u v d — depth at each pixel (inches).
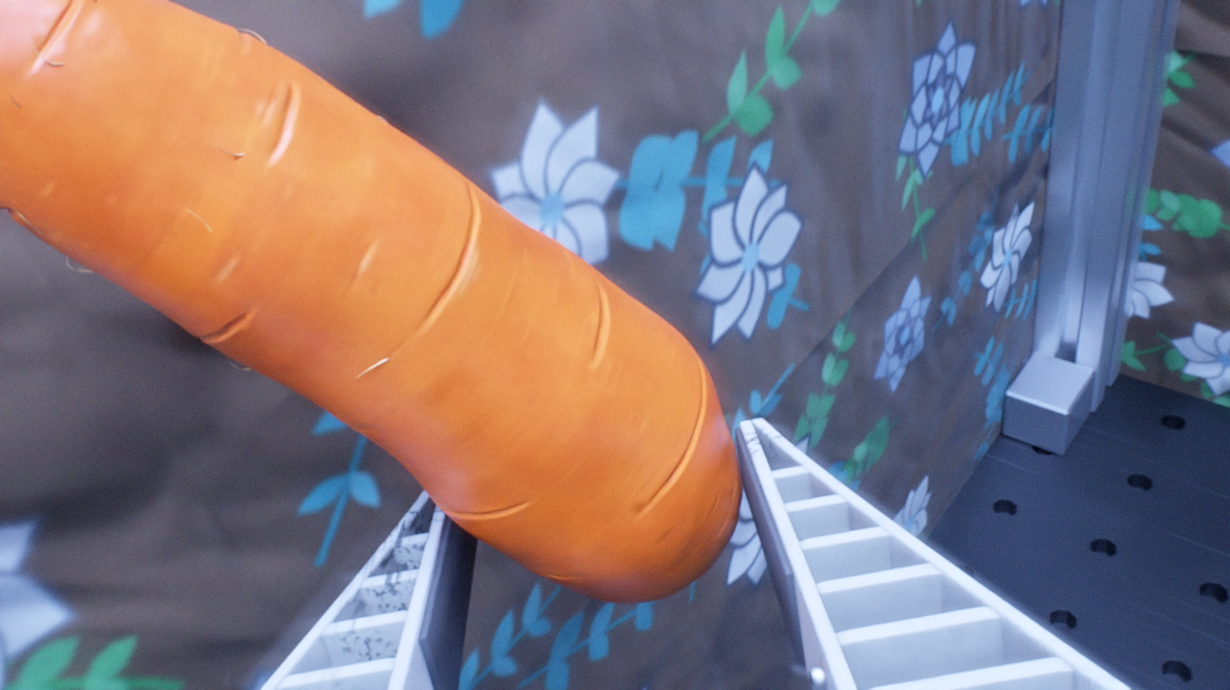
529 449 5.45
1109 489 22.19
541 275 5.47
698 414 6.22
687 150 11.19
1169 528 21.19
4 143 4.05
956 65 15.85
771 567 6.14
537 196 9.61
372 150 4.84
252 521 8.25
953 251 18.16
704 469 6.27
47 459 6.81
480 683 11.31
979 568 21.37
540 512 5.76
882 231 15.65
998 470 23.15
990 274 20.05
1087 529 21.56
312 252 4.58
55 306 6.54
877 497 19.06
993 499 22.59
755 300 13.34
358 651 5.63
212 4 6.71
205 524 7.92
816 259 14.29
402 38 7.92
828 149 13.58
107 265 4.46
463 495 5.72
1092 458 22.88
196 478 7.73
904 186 15.76
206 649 8.29
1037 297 22.80
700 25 10.69
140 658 7.84
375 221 4.73
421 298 4.89
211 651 8.34
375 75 7.84
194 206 4.33
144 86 4.16
